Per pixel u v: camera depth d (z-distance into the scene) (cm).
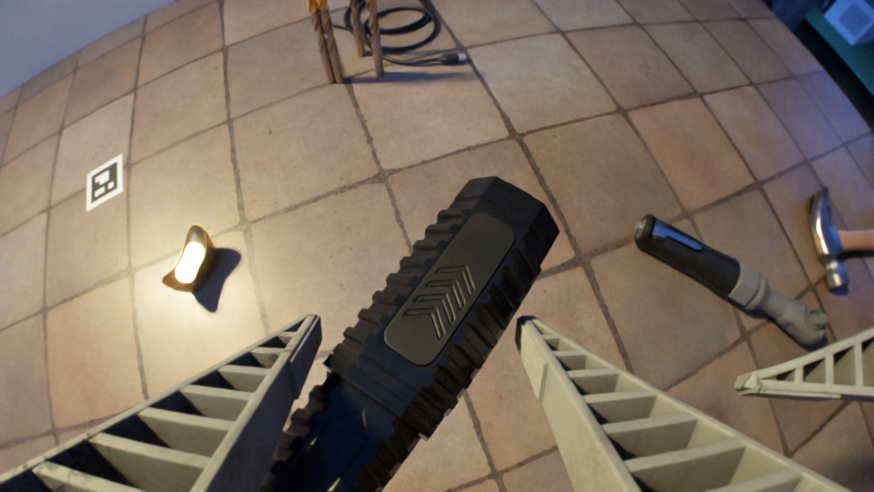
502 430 31.2
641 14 49.6
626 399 7.2
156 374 32.7
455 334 10.1
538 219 11.7
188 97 44.3
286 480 8.5
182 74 46.0
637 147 40.6
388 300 10.6
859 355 7.0
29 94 48.1
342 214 38.0
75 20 46.1
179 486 5.3
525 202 11.8
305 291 35.5
